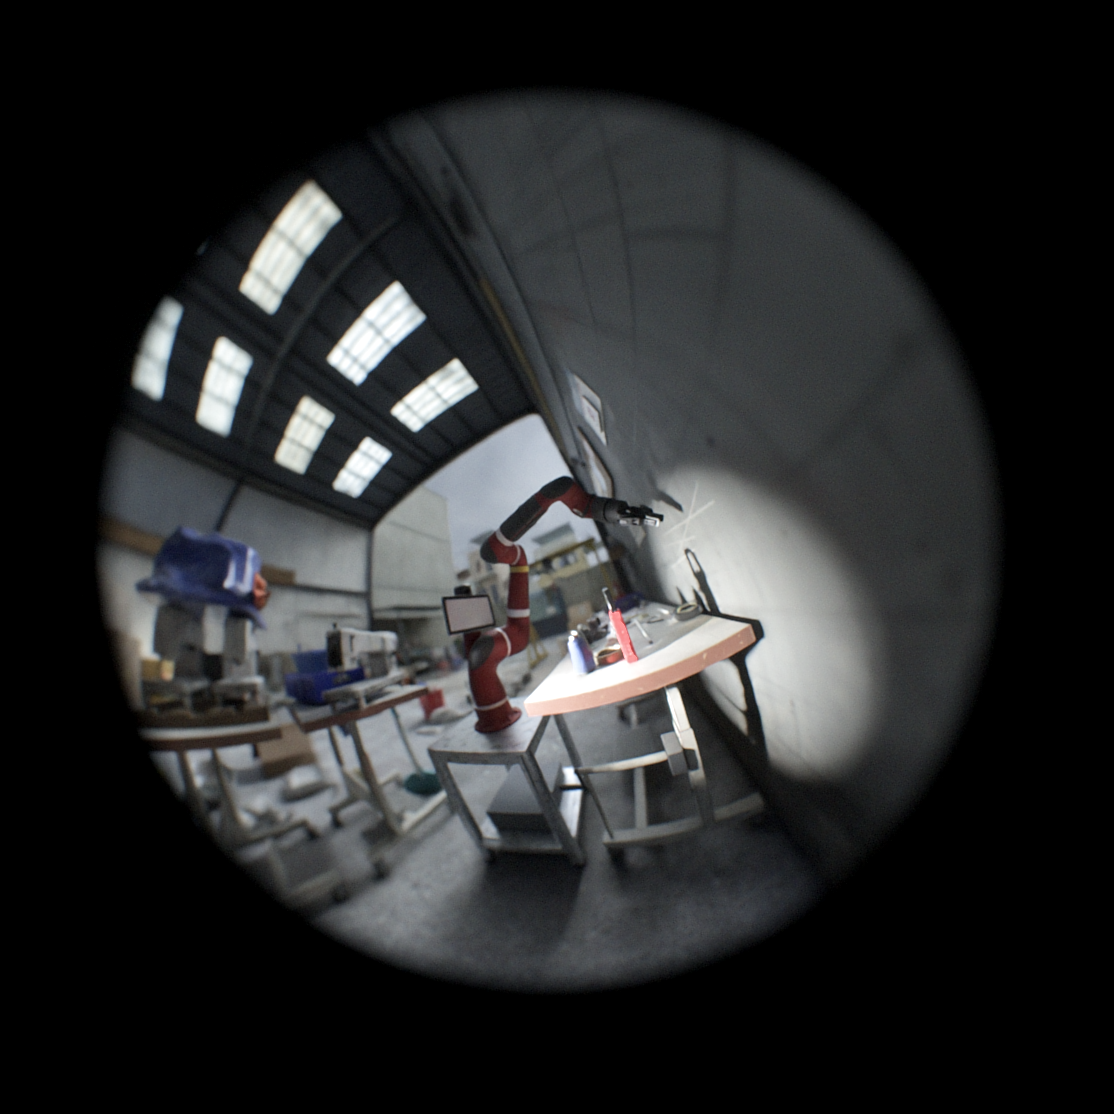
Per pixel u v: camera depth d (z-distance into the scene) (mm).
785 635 204
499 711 575
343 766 371
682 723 309
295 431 2409
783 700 195
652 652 427
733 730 427
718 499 319
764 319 72
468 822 281
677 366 237
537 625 8102
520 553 864
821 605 129
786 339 67
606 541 3189
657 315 192
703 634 371
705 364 184
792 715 161
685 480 413
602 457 1153
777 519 189
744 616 331
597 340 408
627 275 166
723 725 523
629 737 737
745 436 191
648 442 504
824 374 54
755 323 84
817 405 76
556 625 7841
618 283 195
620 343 333
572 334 511
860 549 72
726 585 385
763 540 230
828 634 115
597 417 783
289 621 2527
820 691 112
